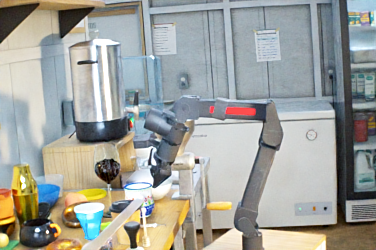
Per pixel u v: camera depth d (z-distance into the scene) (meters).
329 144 4.135
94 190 2.294
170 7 4.802
